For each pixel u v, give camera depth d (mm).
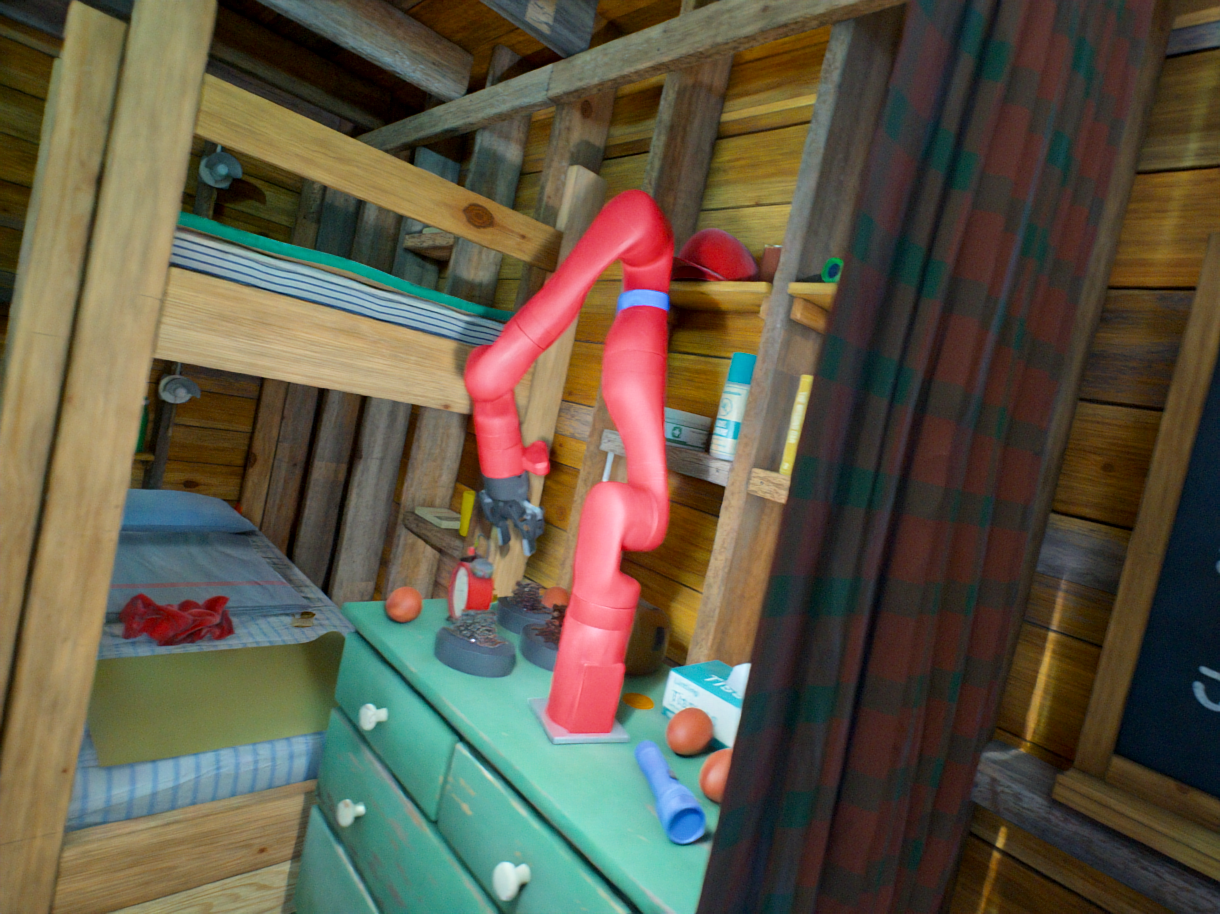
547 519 1796
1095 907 885
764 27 1208
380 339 1250
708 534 1408
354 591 2408
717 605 1184
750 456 1172
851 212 1232
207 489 2979
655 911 626
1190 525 737
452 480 2138
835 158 1167
